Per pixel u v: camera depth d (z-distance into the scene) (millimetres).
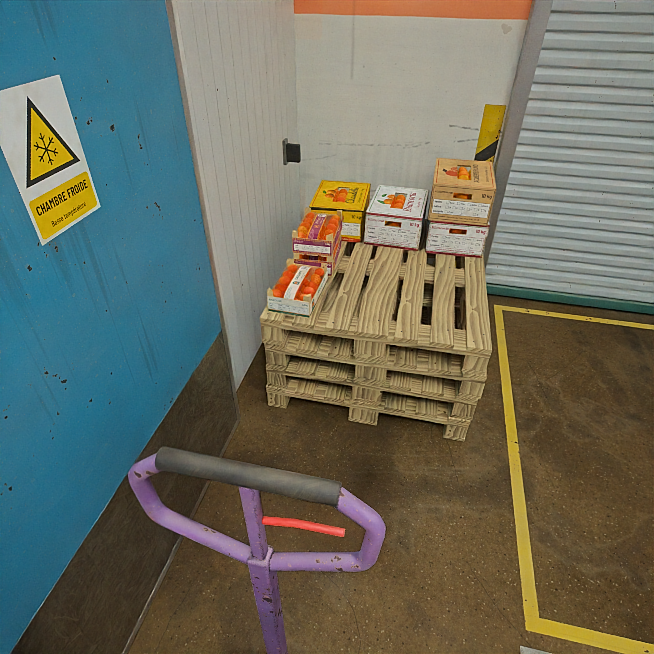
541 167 2665
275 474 668
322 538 1859
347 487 2041
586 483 2063
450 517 1933
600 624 1622
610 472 2109
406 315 2077
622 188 2637
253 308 2569
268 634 1024
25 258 911
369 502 1984
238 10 1876
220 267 2059
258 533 764
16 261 892
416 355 2081
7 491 949
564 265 2989
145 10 1160
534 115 2525
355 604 1668
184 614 1639
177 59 1325
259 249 2531
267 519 750
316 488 652
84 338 1111
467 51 2476
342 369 2216
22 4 828
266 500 1989
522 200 2809
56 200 966
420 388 2150
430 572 1757
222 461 686
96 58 1021
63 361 1053
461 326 2214
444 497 2005
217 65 1771
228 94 1895
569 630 1606
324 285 2221
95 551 1274
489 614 1645
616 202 2689
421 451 2194
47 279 973
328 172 3048
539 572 1760
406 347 2124
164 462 690
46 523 1073
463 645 1570
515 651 1557
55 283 997
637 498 2007
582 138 2534
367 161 2948
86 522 1219
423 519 1925
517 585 1723
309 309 2023
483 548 1831
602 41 2260
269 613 947
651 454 2188
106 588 1353
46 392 1016
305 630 1602
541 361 2697
